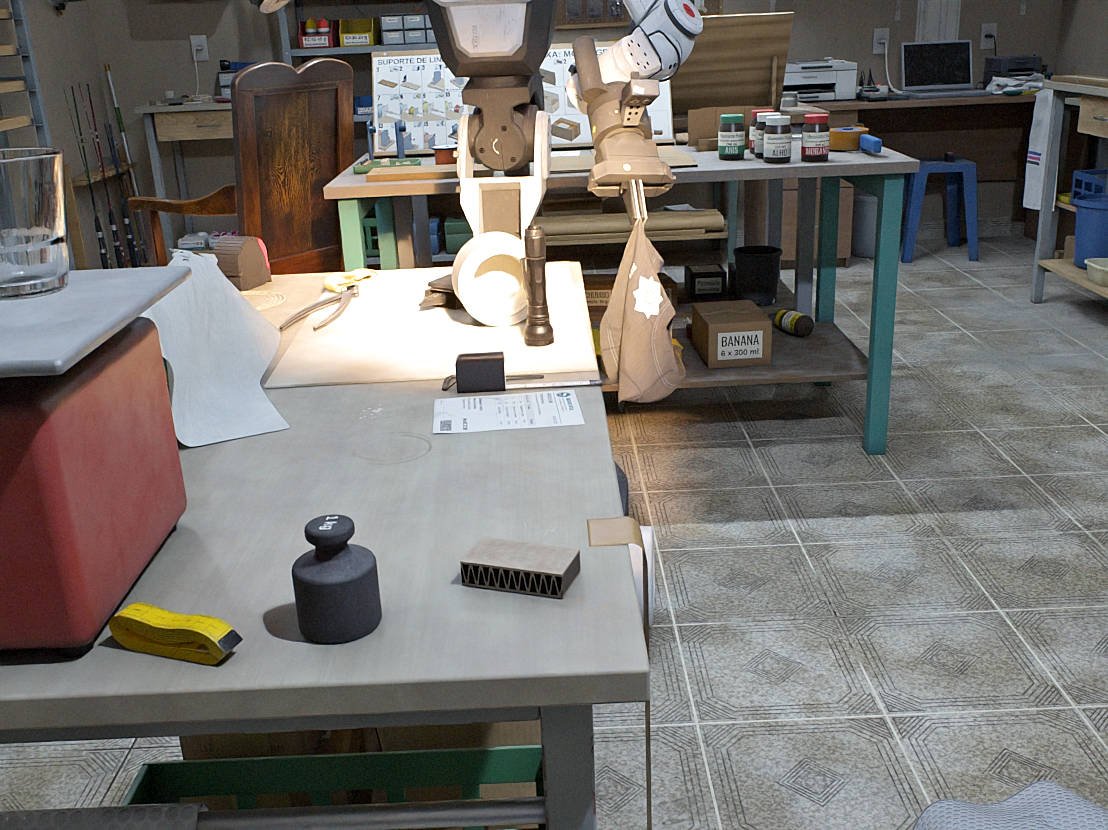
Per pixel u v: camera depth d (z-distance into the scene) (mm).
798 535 2583
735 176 2718
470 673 669
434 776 1234
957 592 2305
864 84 5437
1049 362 3712
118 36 5314
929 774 1768
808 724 1904
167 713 672
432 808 759
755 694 1994
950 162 5134
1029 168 4977
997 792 1721
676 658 2115
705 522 2670
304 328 1437
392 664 682
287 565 814
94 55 5301
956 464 2936
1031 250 5348
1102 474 2836
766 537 2581
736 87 3454
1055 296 4518
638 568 2129
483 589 767
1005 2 5314
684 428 3275
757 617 2245
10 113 4614
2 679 685
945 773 1768
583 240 5185
